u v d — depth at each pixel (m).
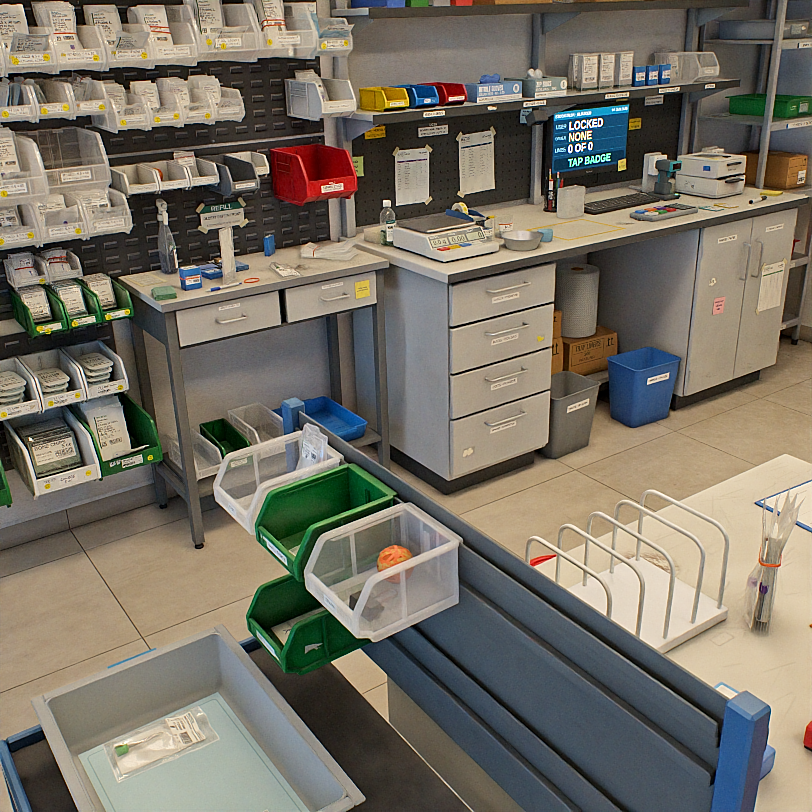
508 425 3.499
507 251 3.326
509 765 0.973
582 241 3.437
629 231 3.568
